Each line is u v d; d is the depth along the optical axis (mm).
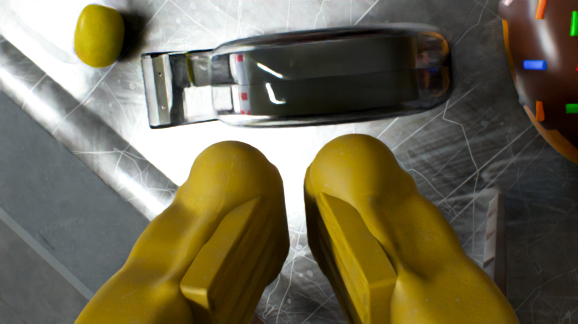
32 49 273
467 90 215
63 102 269
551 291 217
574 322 216
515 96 211
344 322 244
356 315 112
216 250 112
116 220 1354
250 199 124
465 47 213
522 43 172
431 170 224
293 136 239
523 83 177
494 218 187
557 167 210
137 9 253
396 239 111
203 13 243
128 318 101
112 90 263
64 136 269
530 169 213
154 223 123
